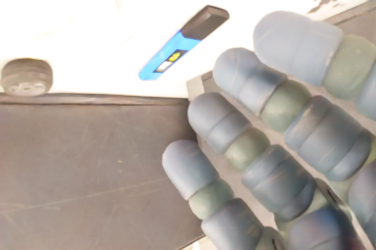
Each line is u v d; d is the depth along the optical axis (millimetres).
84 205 332
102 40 204
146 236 392
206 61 332
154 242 399
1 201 251
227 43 283
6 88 211
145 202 410
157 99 461
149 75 305
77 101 356
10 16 135
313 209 52
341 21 228
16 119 290
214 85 363
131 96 420
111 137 395
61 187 315
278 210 57
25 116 300
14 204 262
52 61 235
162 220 425
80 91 348
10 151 275
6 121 279
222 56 58
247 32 260
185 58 308
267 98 52
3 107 279
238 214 61
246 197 328
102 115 392
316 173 258
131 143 420
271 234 62
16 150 281
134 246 370
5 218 248
